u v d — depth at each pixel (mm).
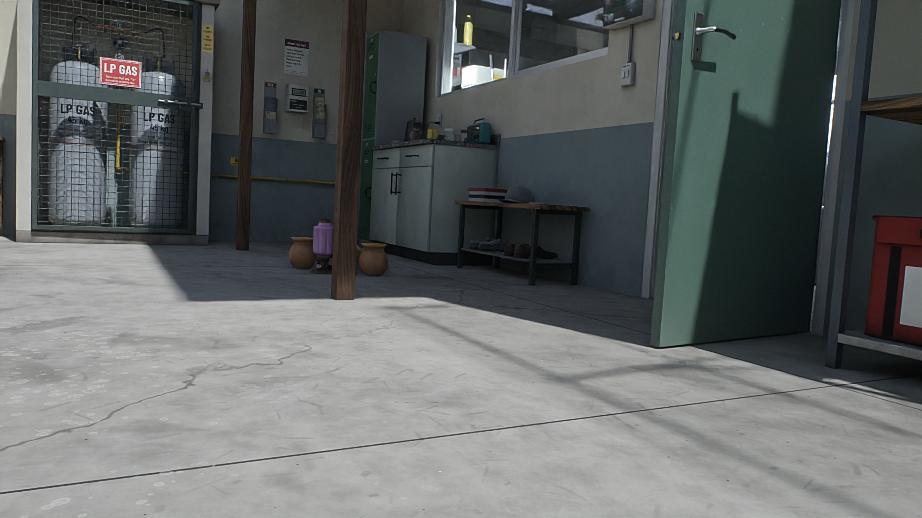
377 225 5363
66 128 4748
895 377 1967
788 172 2476
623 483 1094
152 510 916
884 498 1092
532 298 3217
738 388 1742
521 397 1552
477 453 1190
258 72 5745
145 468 1050
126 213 5373
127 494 959
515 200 4090
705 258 2262
